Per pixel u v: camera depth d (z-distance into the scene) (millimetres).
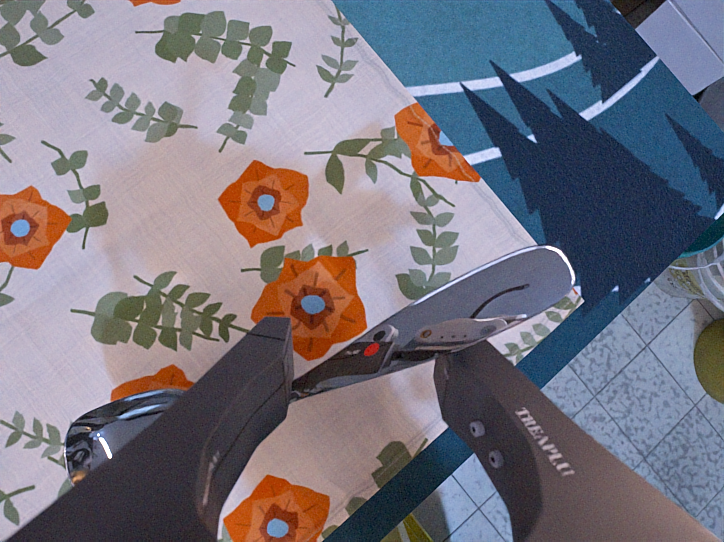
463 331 119
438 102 259
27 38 238
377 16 262
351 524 224
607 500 81
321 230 241
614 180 264
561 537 74
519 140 261
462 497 941
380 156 250
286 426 226
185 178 237
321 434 227
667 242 263
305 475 224
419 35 263
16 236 224
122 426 169
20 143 230
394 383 235
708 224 267
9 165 228
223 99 245
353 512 224
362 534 224
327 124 249
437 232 248
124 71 241
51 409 216
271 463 223
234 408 102
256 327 128
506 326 116
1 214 225
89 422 164
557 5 276
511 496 102
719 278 855
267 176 242
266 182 241
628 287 256
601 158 265
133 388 221
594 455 90
